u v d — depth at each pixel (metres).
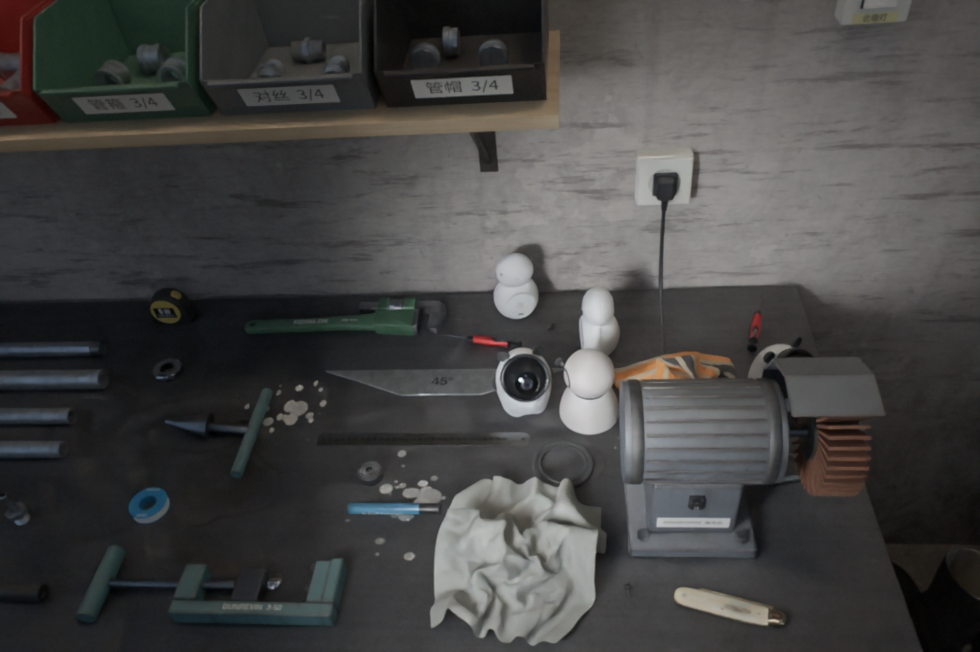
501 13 1.099
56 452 1.209
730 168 1.255
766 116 1.191
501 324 1.373
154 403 1.299
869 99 1.162
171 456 1.210
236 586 1.006
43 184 1.365
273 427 1.237
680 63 1.144
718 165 1.253
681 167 1.222
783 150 1.228
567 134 1.233
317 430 1.225
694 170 1.262
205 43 0.955
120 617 1.014
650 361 1.251
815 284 1.403
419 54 1.012
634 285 1.431
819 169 1.246
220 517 1.117
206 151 1.298
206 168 1.321
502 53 1.004
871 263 1.363
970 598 1.440
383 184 1.319
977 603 1.435
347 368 1.323
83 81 1.064
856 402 0.853
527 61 1.042
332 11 1.112
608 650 0.928
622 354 1.293
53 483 1.190
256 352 1.372
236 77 1.043
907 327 1.457
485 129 0.952
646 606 0.965
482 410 1.227
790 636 0.922
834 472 0.870
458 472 1.141
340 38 1.139
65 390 1.341
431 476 1.140
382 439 1.199
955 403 1.584
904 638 0.910
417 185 1.316
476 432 1.195
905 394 1.576
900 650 0.900
